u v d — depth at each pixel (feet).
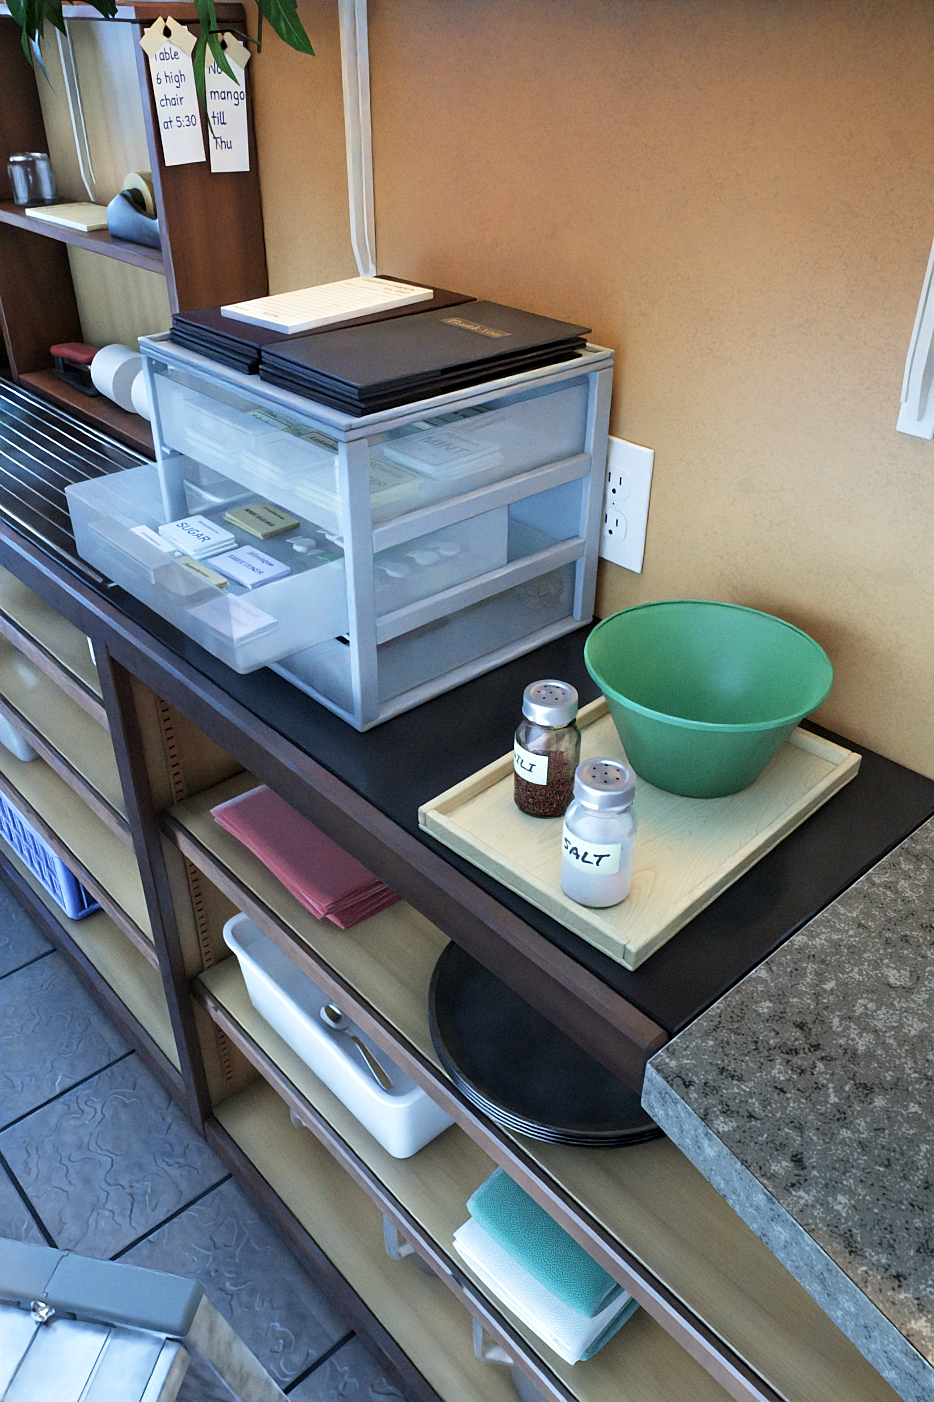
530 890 2.271
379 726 2.849
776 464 2.685
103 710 4.143
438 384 2.547
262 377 2.683
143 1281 2.359
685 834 2.462
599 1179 2.825
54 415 4.768
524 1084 2.993
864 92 2.208
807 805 2.492
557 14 2.689
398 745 2.777
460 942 2.516
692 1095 1.896
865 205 2.289
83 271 5.150
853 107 2.235
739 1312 2.541
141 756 3.906
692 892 2.237
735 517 2.837
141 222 4.009
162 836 4.175
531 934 2.218
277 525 3.153
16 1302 2.376
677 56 2.488
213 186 3.763
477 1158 3.884
